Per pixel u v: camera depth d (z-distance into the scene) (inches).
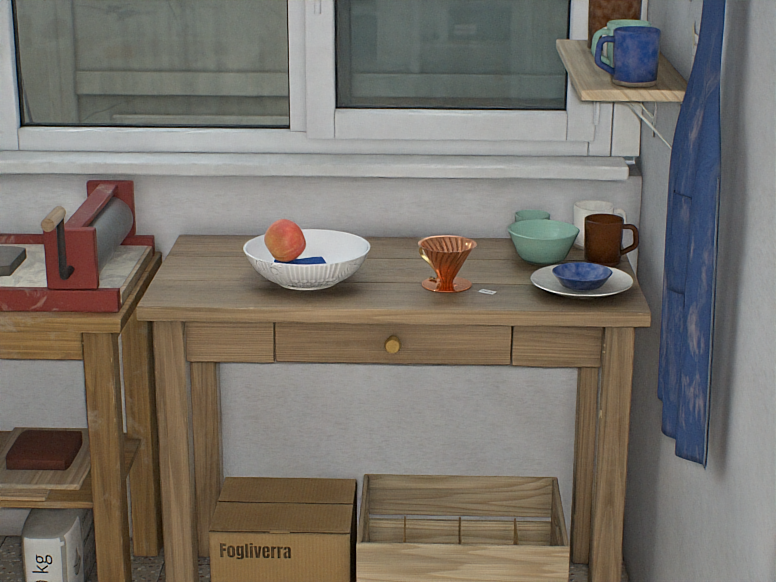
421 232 130.78
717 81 86.49
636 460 129.82
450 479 133.83
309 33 126.95
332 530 123.91
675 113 111.17
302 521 125.39
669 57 114.35
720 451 92.33
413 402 135.83
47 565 125.88
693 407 91.09
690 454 92.19
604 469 116.46
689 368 90.61
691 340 89.97
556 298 114.45
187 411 116.33
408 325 114.14
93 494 120.36
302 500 129.14
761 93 82.02
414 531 135.57
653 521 119.54
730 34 90.83
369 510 135.06
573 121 128.57
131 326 130.42
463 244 117.80
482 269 121.46
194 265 122.32
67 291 115.41
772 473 78.24
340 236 121.58
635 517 130.00
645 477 124.28
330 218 130.65
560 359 114.60
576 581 133.32
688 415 91.55
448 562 121.86
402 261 123.52
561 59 118.80
